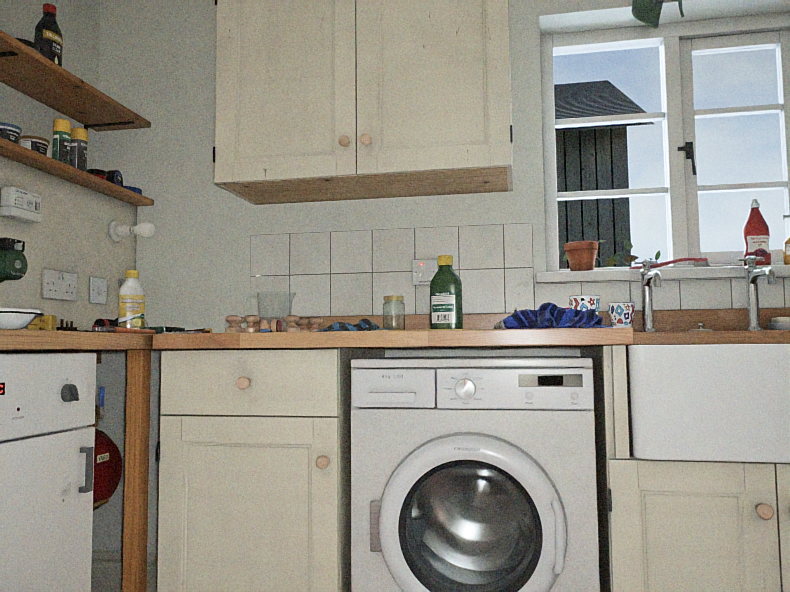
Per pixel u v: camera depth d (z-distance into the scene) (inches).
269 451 65.52
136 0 99.63
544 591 59.17
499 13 75.78
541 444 61.69
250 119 81.22
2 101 81.04
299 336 64.55
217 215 94.52
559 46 92.36
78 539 57.61
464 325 85.91
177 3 98.24
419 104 77.20
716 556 57.06
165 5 98.61
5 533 49.48
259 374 65.93
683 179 87.89
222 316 93.26
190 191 95.62
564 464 61.16
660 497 58.27
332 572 63.08
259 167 80.17
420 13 77.98
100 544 94.36
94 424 65.67
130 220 95.23
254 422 65.69
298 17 80.96
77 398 56.34
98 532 94.56
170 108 97.21
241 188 83.86
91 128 97.68
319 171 78.64
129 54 99.19
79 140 82.26
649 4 55.54
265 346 65.15
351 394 65.73
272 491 65.16
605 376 60.35
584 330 59.40
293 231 92.12
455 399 63.37
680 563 57.57
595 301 67.18
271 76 81.09
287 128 80.19
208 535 66.12
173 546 66.39
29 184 75.53
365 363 65.41
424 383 64.06
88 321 85.38
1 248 65.36
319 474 64.01
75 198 83.39
